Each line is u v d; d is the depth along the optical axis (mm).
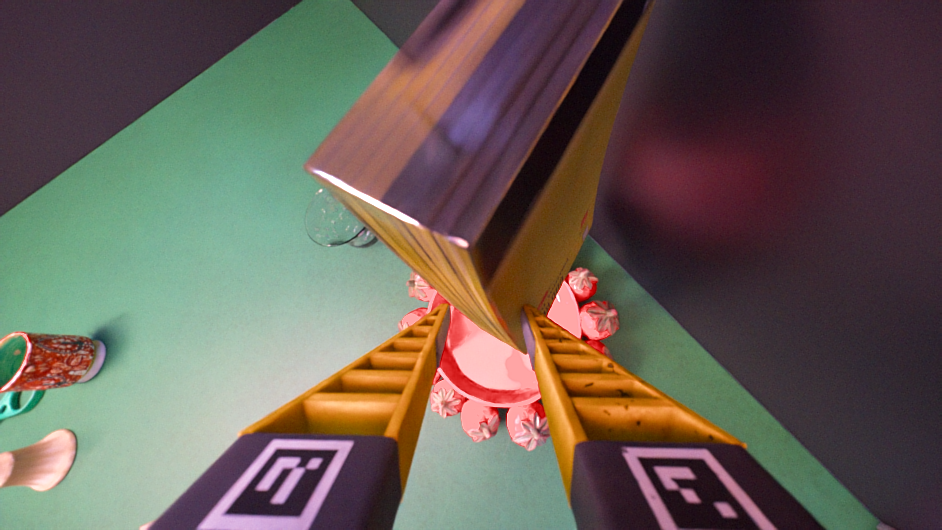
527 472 336
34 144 635
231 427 421
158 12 601
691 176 201
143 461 431
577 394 90
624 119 218
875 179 124
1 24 512
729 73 144
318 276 469
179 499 53
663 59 166
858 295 160
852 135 121
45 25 537
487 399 328
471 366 376
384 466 60
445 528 335
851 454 246
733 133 160
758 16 122
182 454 423
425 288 365
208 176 590
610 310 314
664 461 60
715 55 144
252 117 618
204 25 651
